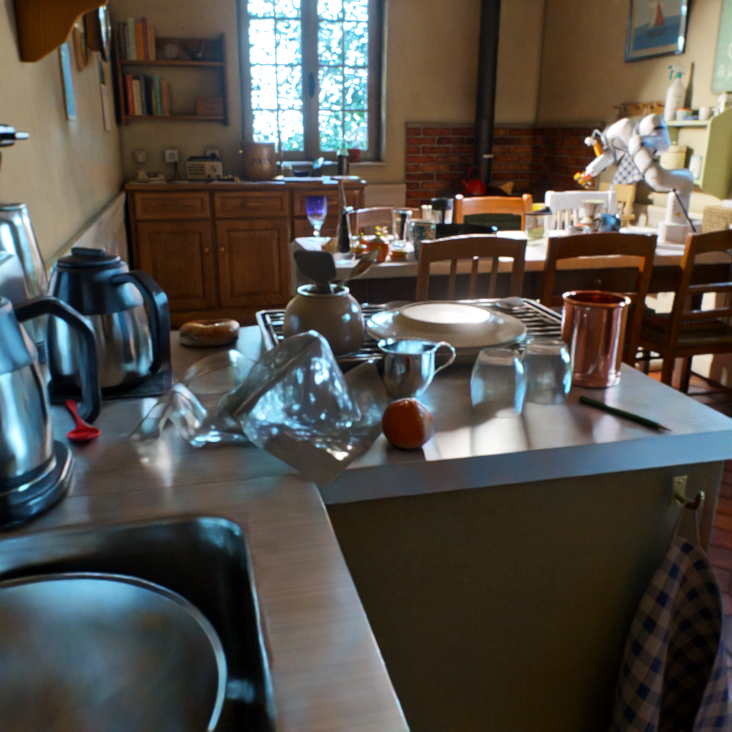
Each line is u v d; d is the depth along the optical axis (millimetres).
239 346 1151
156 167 4738
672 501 843
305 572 560
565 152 4828
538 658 886
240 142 4622
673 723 973
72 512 647
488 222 4796
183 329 1145
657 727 961
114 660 617
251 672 571
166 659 596
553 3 4893
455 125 5084
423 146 5090
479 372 1030
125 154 4671
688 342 2732
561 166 4896
